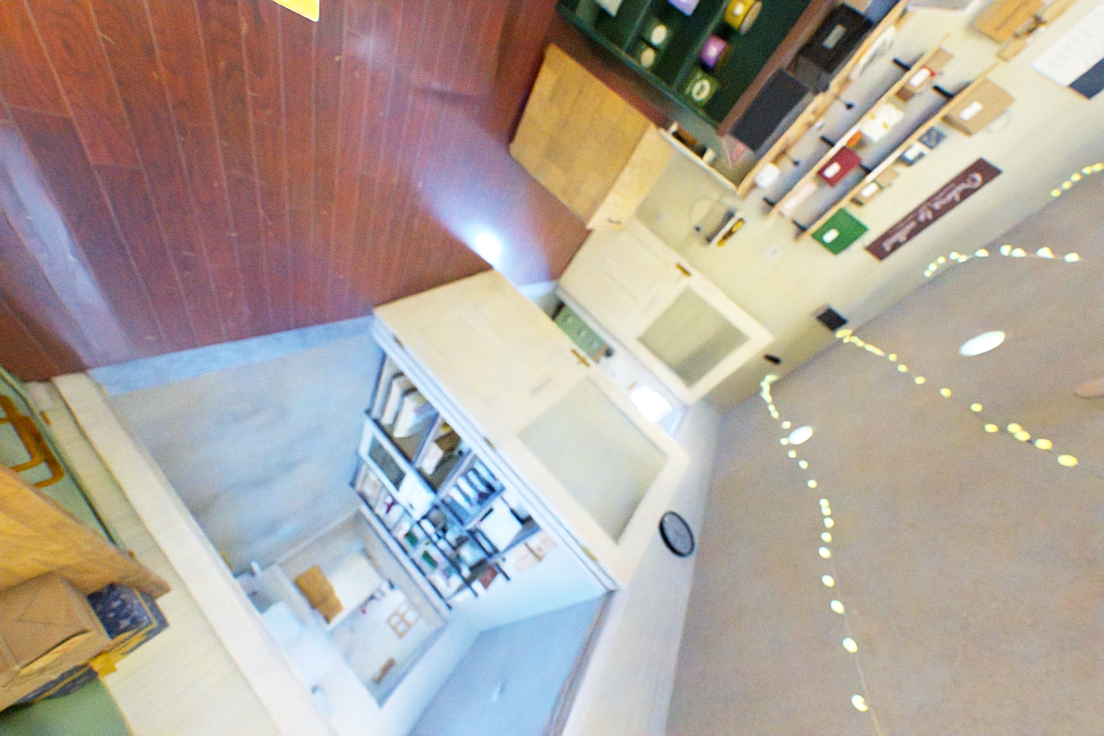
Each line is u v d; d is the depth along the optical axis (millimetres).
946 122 2015
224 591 890
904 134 2179
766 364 3129
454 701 3048
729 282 3044
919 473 1264
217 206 966
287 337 1489
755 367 3190
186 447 1539
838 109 2295
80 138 711
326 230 1259
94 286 900
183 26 701
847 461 1602
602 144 1367
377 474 2917
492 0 1092
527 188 1968
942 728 742
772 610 1291
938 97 2054
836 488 1523
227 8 725
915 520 1140
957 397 1401
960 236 2210
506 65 1296
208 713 765
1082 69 1769
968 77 1971
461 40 1113
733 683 1185
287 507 2797
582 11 1249
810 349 2897
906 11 1890
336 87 963
